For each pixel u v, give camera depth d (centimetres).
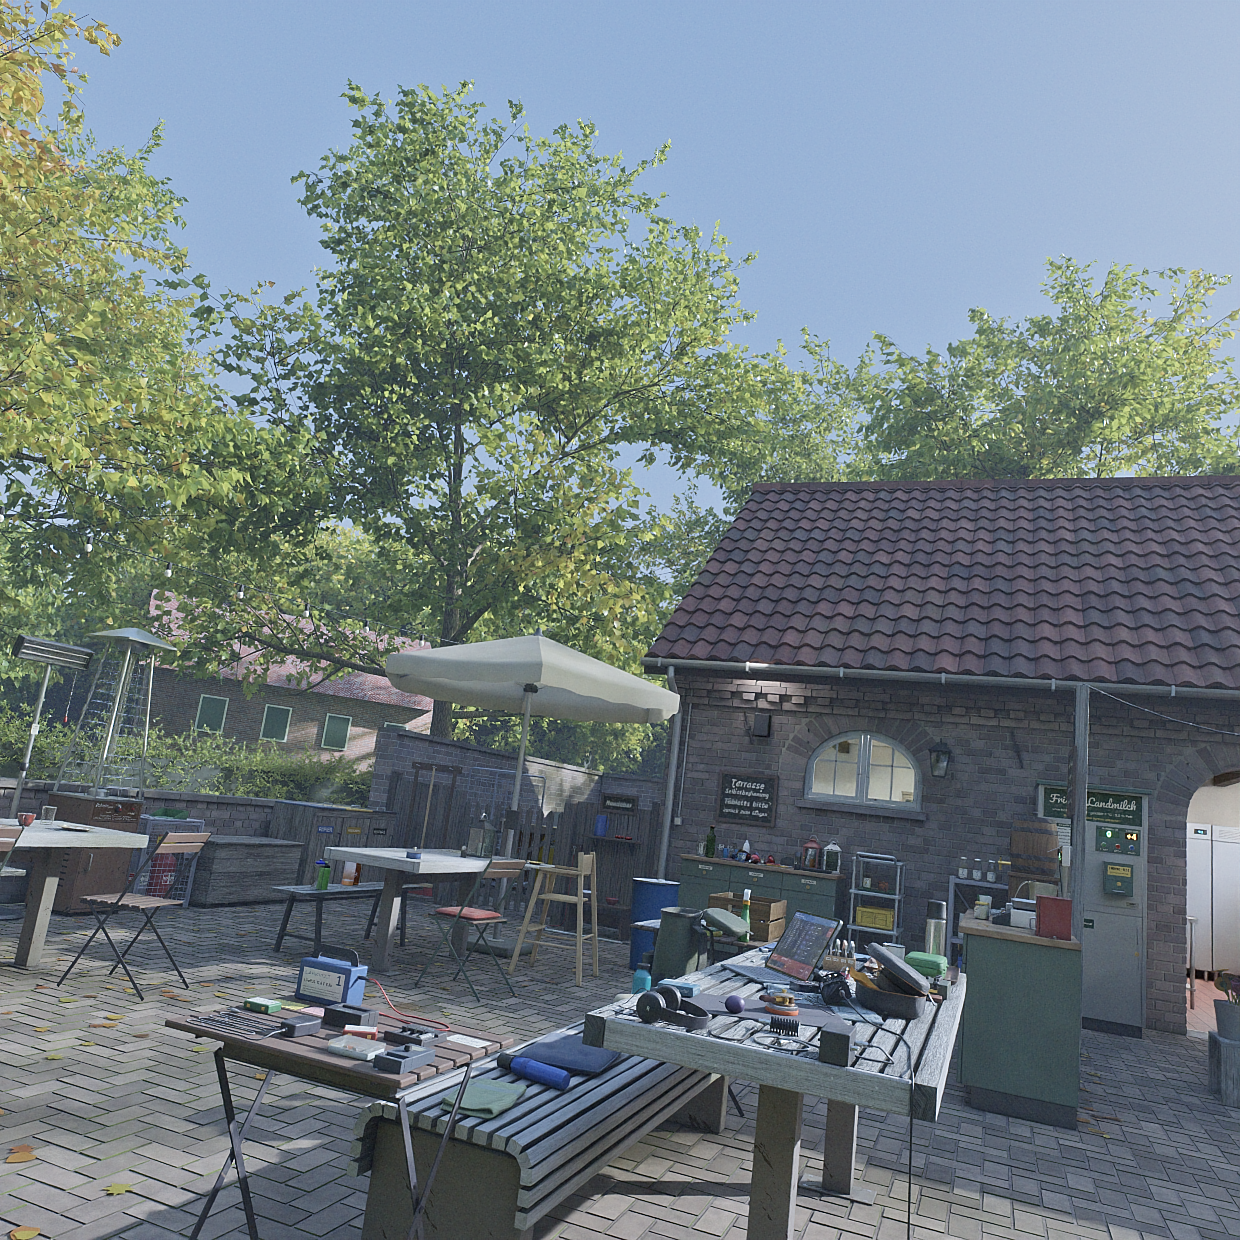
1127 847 758.7
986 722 877.6
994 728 876.4
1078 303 2584.1
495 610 1942.2
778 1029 227.1
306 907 891.4
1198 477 1152.3
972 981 484.9
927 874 869.0
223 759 1441.4
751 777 945.3
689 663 943.7
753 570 1117.3
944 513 1174.7
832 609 1002.9
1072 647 862.3
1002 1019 476.3
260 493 1990.6
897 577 1044.7
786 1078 202.6
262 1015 208.1
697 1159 354.4
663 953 386.0
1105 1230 333.6
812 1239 296.7
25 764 678.8
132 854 774.3
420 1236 192.0
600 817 981.0
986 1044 476.3
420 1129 238.0
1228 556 975.0
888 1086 195.3
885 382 4087.7
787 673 911.1
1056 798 785.4
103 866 717.6
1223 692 772.3
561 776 1527.6
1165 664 822.9
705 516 4311.8
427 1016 525.3
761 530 1224.3
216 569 2453.0
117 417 1776.3
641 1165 341.2
